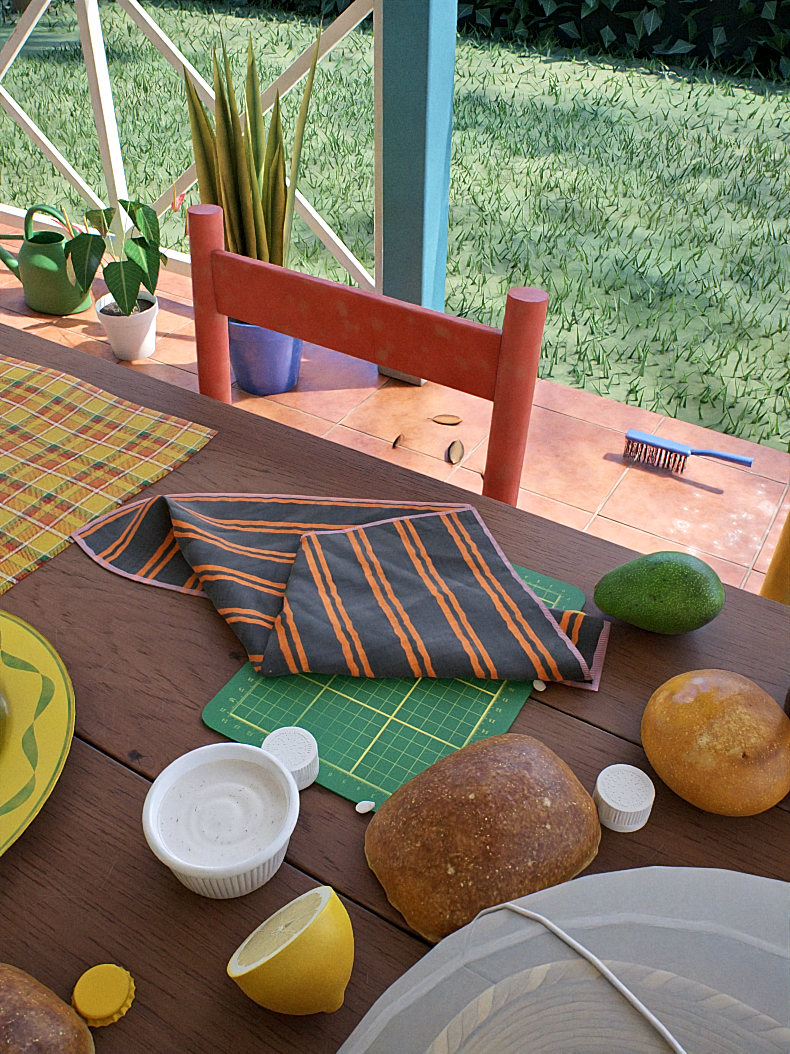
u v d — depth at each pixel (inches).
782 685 24.30
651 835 20.80
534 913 14.51
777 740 20.45
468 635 24.86
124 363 96.56
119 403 34.83
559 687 24.22
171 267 105.23
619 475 81.76
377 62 78.34
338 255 92.90
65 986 18.04
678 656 25.10
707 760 20.28
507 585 26.80
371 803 21.22
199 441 32.89
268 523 29.32
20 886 19.69
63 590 26.91
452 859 18.83
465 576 27.15
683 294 109.86
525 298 28.68
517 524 29.47
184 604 26.51
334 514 29.70
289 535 28.87
